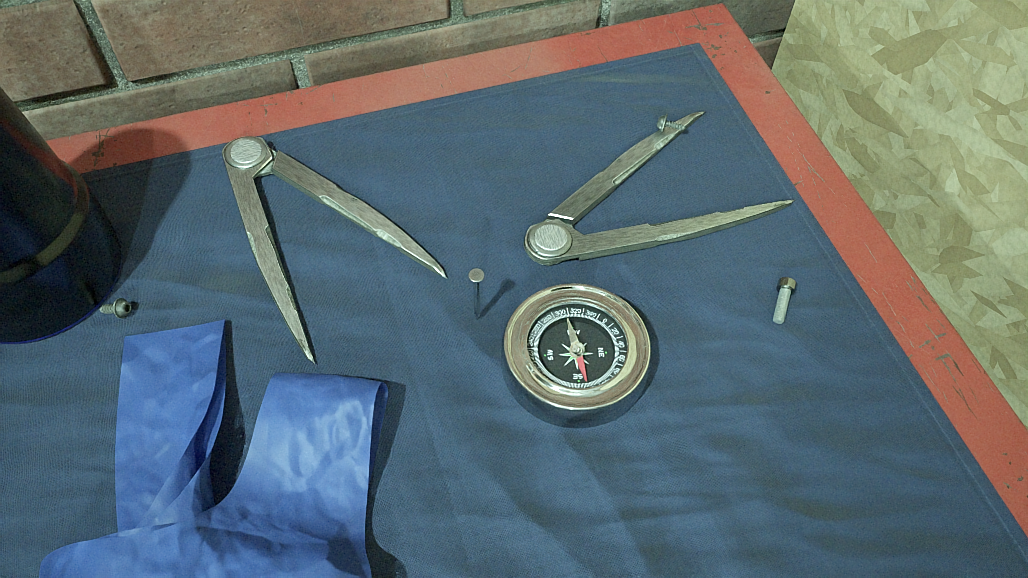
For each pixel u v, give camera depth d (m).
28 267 0.414
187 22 0.540
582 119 0.549
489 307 0.468
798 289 0.479
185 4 0.530
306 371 0.444
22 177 0.394
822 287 0.480
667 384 0.444
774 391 0.443
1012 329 0.555
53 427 0.424
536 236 0.483
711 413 0.436
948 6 0.539
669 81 0.570
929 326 0.469
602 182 0.510
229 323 0.460
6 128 0.383
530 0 0.609
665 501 0.410
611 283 0.479
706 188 0.519
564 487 0.412
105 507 0.402
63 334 0.454
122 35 0.533
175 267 0.479
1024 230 0.525
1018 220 0.528
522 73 0.573
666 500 0.410
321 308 0.466
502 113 0.551
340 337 0.456
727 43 0.594
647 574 0.390
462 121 0.546
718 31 0.601
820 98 0.692
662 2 0.651
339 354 0.450
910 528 0.405
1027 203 0.518
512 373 0.424
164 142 0.532
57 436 0.422
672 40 0.594
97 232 0.447
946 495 0.414
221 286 0.473
